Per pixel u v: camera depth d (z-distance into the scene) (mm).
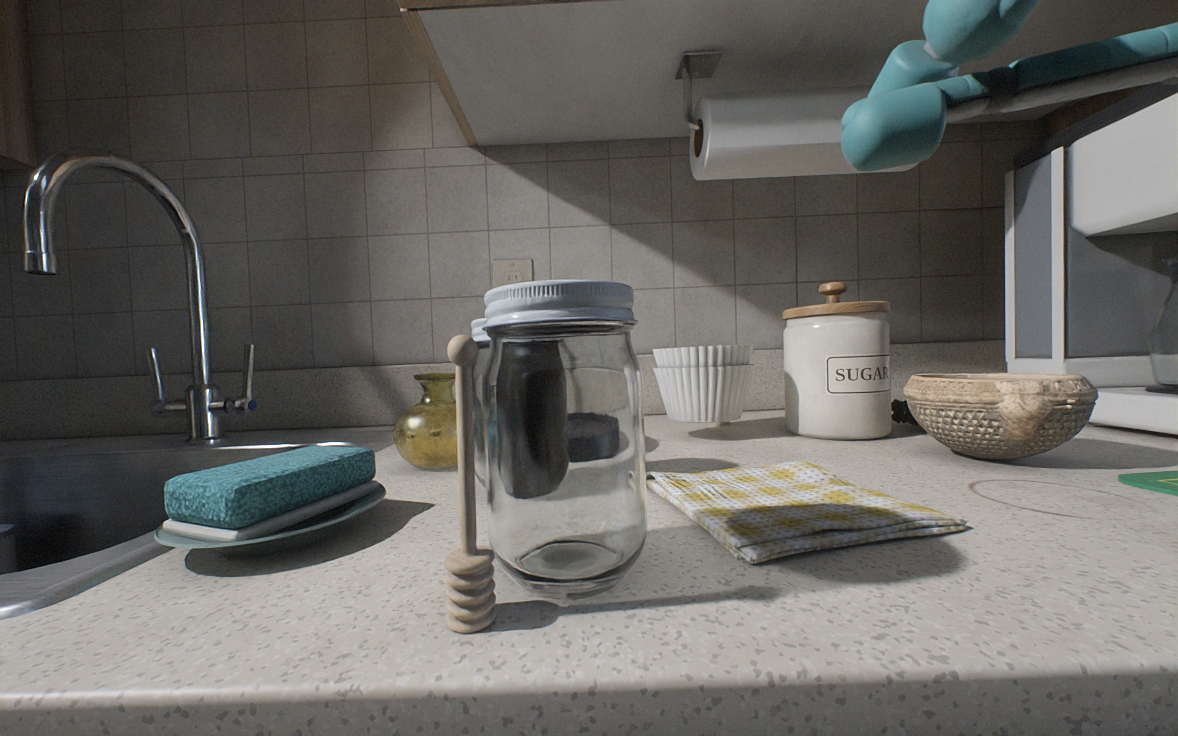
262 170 770
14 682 154
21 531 605
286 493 254
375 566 232
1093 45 134
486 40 513
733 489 311
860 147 152
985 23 119
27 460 608
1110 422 482
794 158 546
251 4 762
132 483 605
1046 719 142
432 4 460
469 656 158
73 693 148
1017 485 317
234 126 768
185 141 770
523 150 764
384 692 145
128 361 783
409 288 773
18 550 604
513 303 185
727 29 512
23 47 762
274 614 190
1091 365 527
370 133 766
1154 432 468
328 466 281
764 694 143
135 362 783
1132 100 451
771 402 759
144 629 183
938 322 764
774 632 164
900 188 758
